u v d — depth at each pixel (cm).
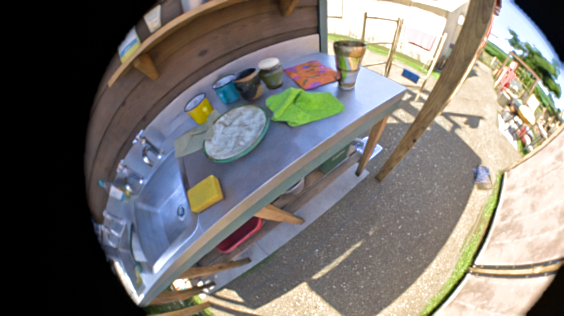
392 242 99.7
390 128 152.4
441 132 154.2
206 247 26.4
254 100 40.9
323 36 53.9
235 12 21.9
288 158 31.1
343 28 285.2
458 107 185.4
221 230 27.6
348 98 40.9
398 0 137.6
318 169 95.9
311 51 57.7
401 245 98.2
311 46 55.1
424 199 116.0
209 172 28.9
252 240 73.2
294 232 102.4
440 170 129.7
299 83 43.9
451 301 55.1
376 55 259.1
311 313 69.4
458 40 21.7
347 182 122.6
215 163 30.1
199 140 33.5
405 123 157.3
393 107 51.7
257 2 23.0
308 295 78.2
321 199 115.5
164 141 34.0
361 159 99.7
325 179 93.5
